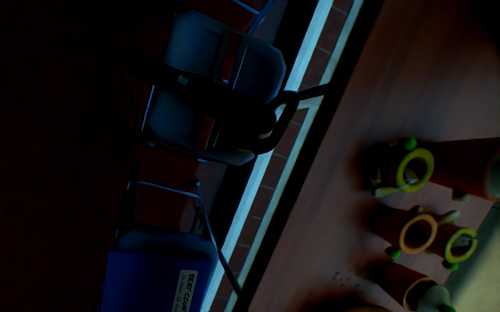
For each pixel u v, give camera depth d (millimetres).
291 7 1213
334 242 305
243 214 1250
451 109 283
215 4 1153
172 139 541
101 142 1228
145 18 1119
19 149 1173
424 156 251
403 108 272
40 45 1078
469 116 290
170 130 538
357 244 313
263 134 447
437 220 305
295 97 383
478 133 299
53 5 1048
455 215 303
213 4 1151
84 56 1117
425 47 257
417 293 310
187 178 1355
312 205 285
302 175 279
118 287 597
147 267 596
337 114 260
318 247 303
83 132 1201
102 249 1379
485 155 230
